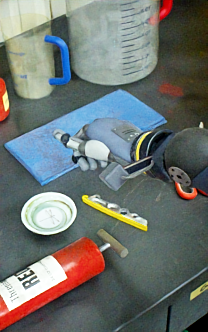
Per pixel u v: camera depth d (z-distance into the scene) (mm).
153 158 689
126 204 991
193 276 857
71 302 858
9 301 807
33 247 952
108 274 886
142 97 1215
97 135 774
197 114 1143
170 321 914
